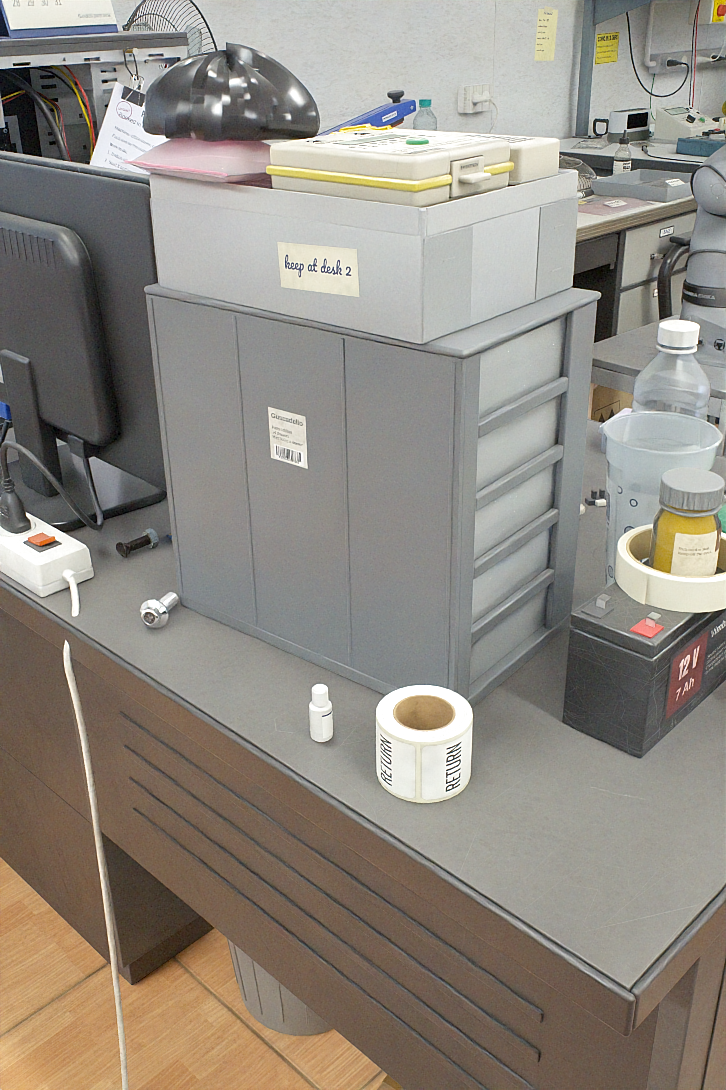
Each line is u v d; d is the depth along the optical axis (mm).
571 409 800
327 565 812
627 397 2619
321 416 758
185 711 821
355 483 761
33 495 1142
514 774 739
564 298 767
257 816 1046
